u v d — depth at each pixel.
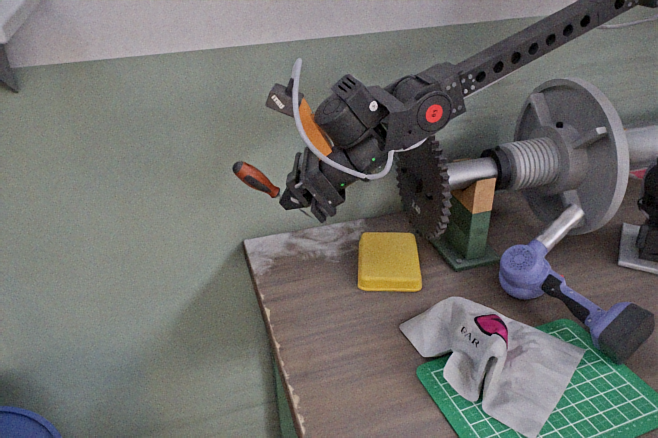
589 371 0.834
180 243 1.132
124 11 0.892
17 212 1.004
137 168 1.027
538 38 0.728
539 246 0.988
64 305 1.126
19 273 1.063
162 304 1.193
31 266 1.063
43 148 0.962
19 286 1.077
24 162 0.964
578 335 0.899
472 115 1.182
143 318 1.197
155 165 1.034
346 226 1.205
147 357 1.252
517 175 1.004
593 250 1.104
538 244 0.989
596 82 1.233
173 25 0.924
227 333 1.285
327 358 0.874
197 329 1.254
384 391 0.815
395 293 1.006
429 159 0.935
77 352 1.191
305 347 0.895
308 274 1.061
